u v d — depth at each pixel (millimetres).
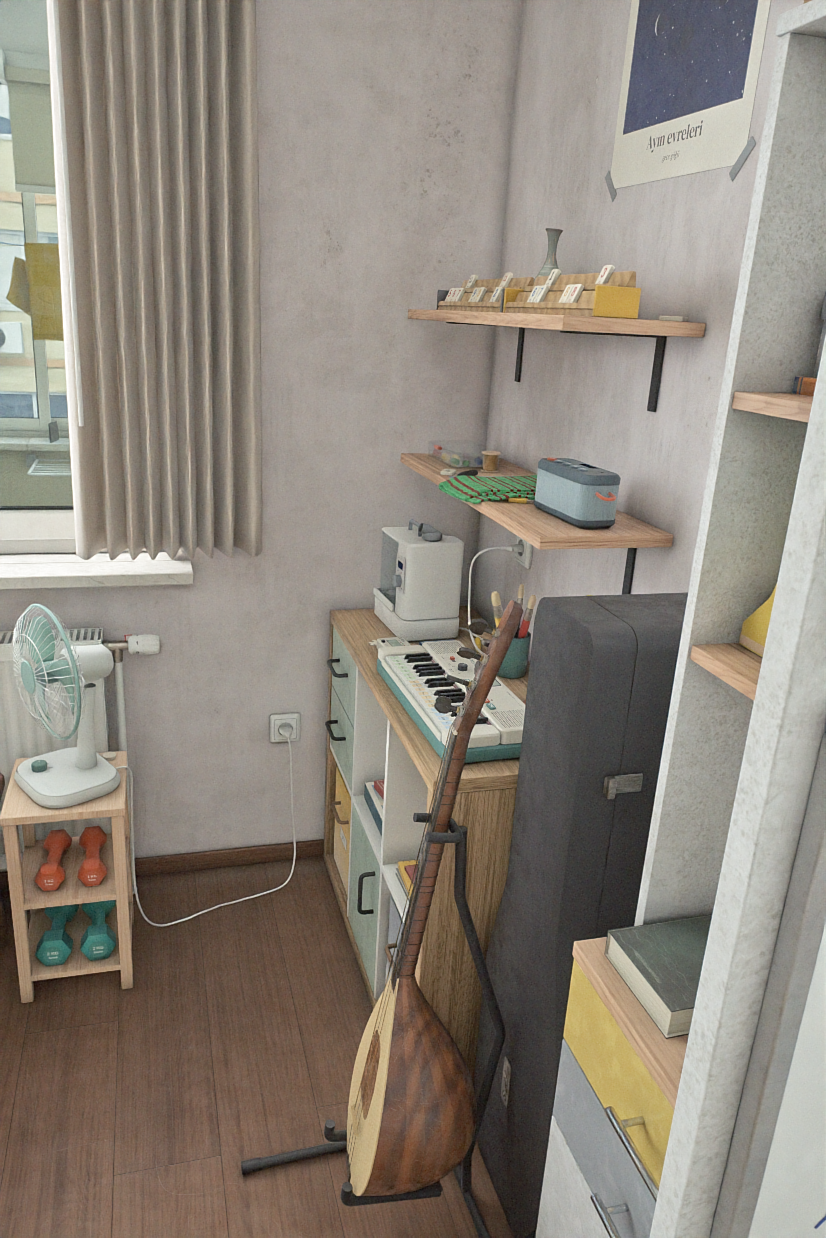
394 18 1985
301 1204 1612
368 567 2390
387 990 1438
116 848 1967
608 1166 1125
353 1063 1919
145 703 2353
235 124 1886
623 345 1667
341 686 2297
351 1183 1499
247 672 2399
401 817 1916
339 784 2456
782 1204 412
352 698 2173
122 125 1826
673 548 1534
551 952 1372
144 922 2319
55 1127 1735
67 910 2170
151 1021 2002
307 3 1933
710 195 1397
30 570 2105
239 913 2372
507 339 2197
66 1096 1804
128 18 1729
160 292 1899
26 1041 1931
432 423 2307
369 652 2104
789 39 861
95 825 2295
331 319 2159
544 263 1794
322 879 2532
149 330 1936
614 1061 1099
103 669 1967
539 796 1384
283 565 2328
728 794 1154
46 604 2204
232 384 2079
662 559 1568
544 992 1394
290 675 2433
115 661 2207
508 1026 1548
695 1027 392
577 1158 1211
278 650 2401
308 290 2124
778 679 331
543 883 1382
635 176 1603
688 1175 403
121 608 2255
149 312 1933
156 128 1787
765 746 339
